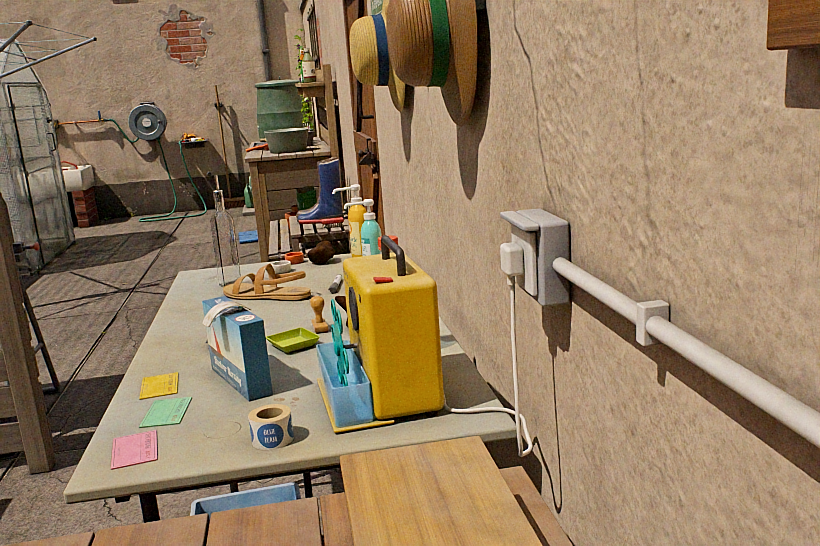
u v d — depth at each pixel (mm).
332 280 2058
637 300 787
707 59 611
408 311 1141
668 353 732
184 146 8072
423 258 2082
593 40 823
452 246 1681
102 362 3736
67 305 4810
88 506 2427
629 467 854
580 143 891
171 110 7962
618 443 878
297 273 1925
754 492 612
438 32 1258
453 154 1569
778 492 580
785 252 540
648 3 696
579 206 916
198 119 8031
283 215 5945
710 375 660
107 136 7915
